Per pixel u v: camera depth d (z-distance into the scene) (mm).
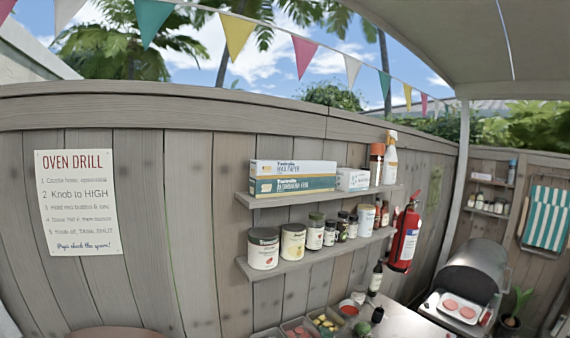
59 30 307
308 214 824
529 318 872
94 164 440
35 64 1046
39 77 1163
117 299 495
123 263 505
